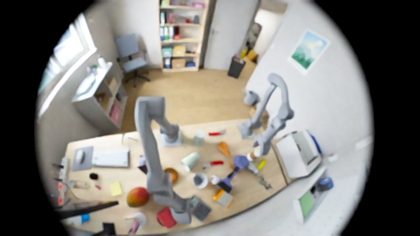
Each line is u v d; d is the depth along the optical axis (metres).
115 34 1.226
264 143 0.564
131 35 1.283
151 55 1.973
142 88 1.873
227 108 1.941
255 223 0.368
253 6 1.195
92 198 0.384
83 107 0.768
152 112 0.235
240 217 0.495
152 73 2.171
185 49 2.082
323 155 0.886
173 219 0.406
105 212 0.373
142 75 2.093
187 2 1.143
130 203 0.385
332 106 0.723
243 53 3.045
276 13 1.903
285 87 0.418
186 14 1.362
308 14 0.528
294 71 1.124
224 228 0.416
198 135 0.622
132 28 1.284
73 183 0.301
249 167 0.610
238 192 0.587
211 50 2.136
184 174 0.596
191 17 1.438
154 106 0.231
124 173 0.522
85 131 0.883
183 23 1.459
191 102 1.865
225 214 0.510
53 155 0.391
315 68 0.808
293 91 1.238
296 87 1.172
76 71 0.642
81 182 0.359
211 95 2.049
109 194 0.435
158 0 0.889
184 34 1.748
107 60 1.265
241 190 0.595
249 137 0.791
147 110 0.230
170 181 0.280
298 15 0.655
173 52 2.008
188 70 2.382
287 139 0.719
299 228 0.177
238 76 2.486
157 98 0.238
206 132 0.763
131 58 1.678
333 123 0.739
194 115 1.730
